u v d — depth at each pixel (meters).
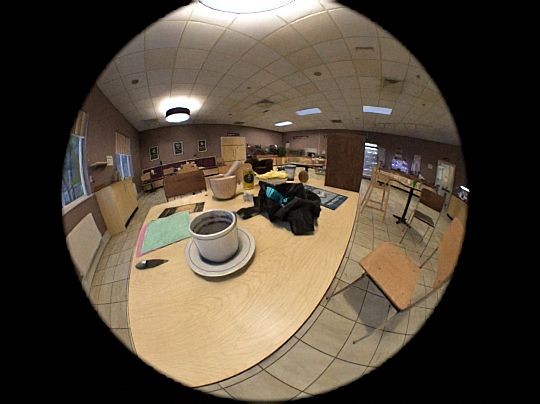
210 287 0.136
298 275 0.162
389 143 3.476
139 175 2.972
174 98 1.828
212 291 0.129
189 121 4.059
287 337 0.066
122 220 0.961
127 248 0.708
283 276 0.164
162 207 0.411
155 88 1.017
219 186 0.445
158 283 0.108
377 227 1.191
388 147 3.615
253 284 0.150
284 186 0.401
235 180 0.487
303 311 0.100
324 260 0.184
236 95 2.673
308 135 7.646
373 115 2.401
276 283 0.151
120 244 0.691
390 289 0.177
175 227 0.277
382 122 2.543
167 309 0.072
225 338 0.061
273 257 0.207
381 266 0.316
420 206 1.340
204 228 0.223
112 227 0.755
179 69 0.877
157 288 0.098
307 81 1.832
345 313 0.381
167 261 0.163
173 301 0.090
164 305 0.076
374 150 4.210
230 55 0.961
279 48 0.847
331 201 0.444
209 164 5.758
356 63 0.653
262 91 2.546
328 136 0.571
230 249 0.183
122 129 1.190
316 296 0.119
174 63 0.655
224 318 0.090
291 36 0.528
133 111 1.207
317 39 0.471
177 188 0.885
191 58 0.733
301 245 0.233
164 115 2.528
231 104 3.303
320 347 0.204
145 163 3.374
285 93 2.634
